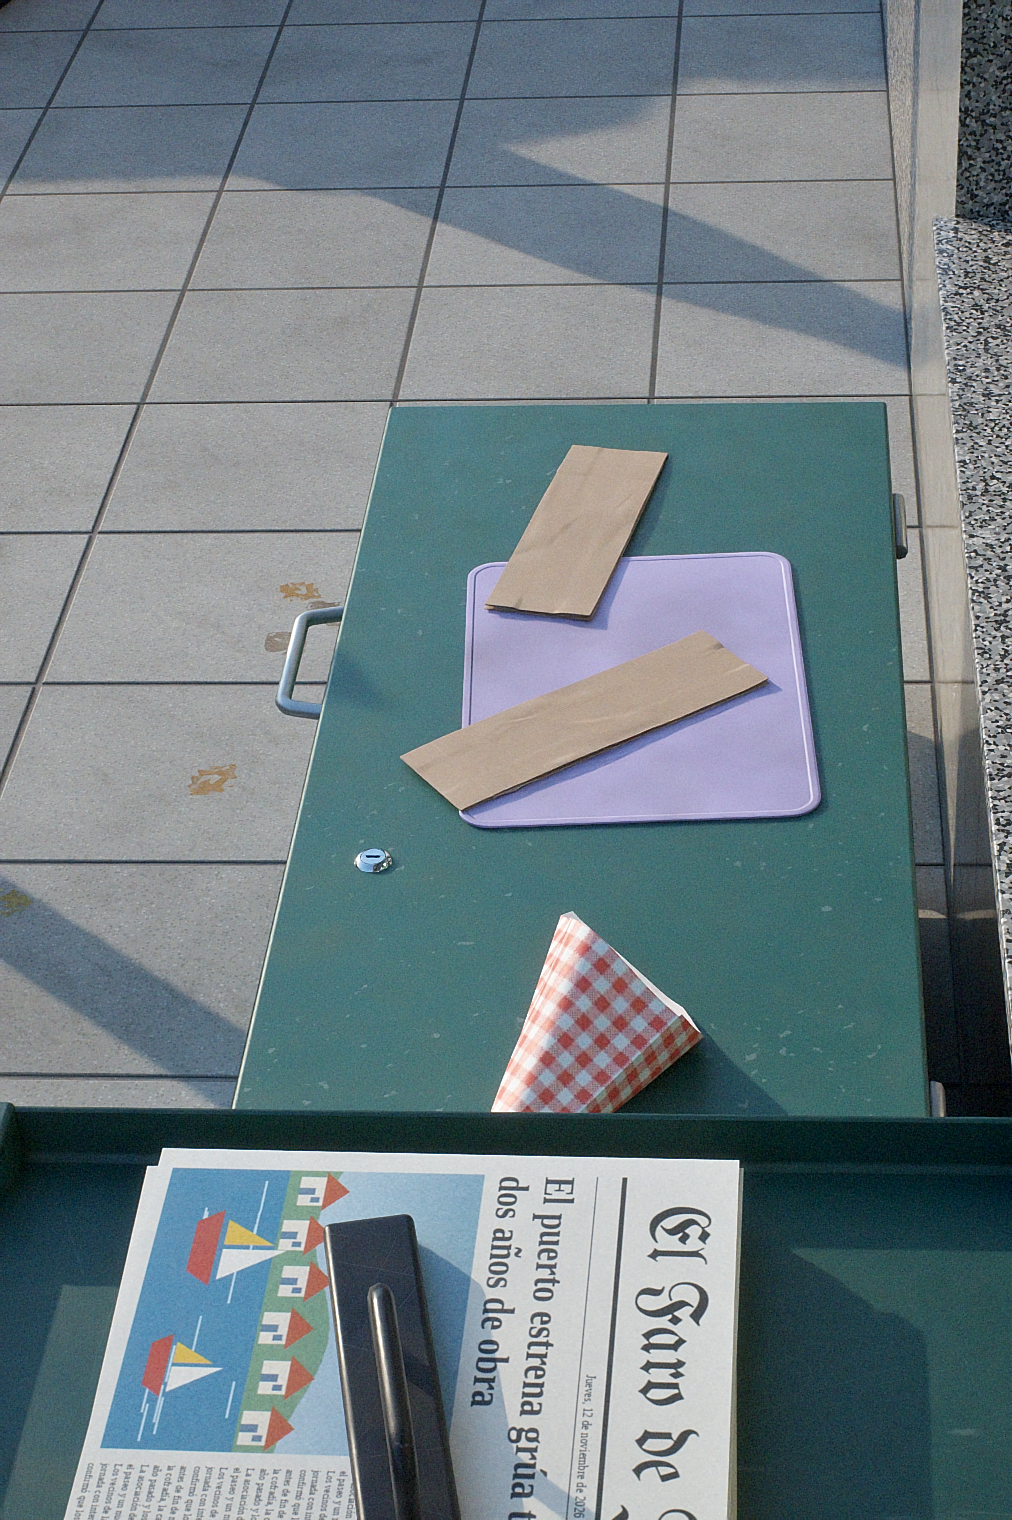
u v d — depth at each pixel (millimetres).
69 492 3328
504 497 2324
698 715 2057
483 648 2142
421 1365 909
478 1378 919
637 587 2199
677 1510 872
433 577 2231
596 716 2055
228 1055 2515
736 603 2174
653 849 1936
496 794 1988
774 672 2096
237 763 2871
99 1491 890
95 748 2905
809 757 2008
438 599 2205
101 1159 1051
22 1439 945
